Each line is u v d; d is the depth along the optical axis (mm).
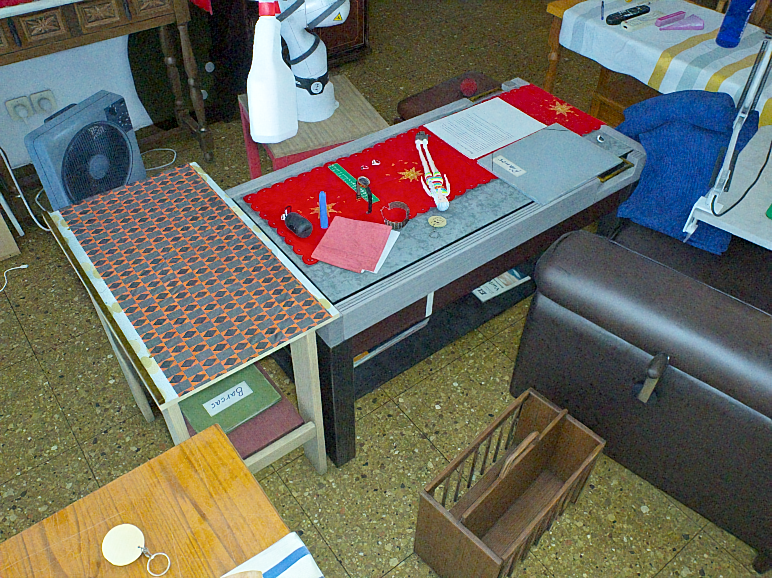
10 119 2510
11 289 2233
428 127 1885
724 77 1929
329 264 1475
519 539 1339
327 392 1559
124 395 1932
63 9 2098
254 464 1516
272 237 1537
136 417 1879
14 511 1671
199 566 745
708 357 1295
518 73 3433
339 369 1483
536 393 1600
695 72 1980
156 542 763
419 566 1593
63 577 733
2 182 2517
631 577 1584
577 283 1426
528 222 1626
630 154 1820
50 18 2084
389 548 1623
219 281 1300
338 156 1784
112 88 2682
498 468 1718
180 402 1590
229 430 1551
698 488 1527
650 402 1455
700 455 1466
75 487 1721
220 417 1562
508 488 1497
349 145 1823
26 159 2636
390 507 1700
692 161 1782
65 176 2398
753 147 1674
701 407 1388
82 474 1748
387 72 3410
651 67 2081
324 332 1396
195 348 1177
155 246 1370
